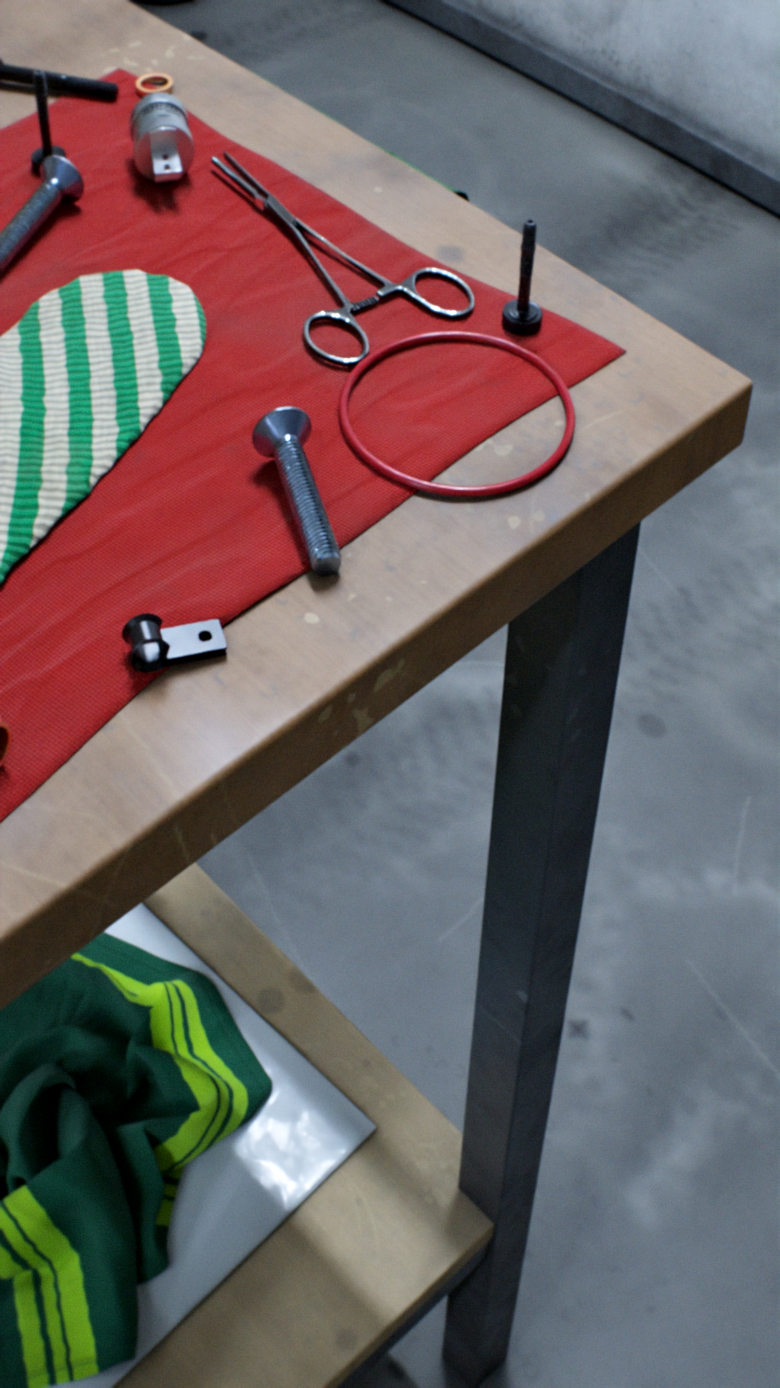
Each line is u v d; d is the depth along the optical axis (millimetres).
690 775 1725
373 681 580
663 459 653
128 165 779
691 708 1784
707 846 1666
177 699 563
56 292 705
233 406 662
